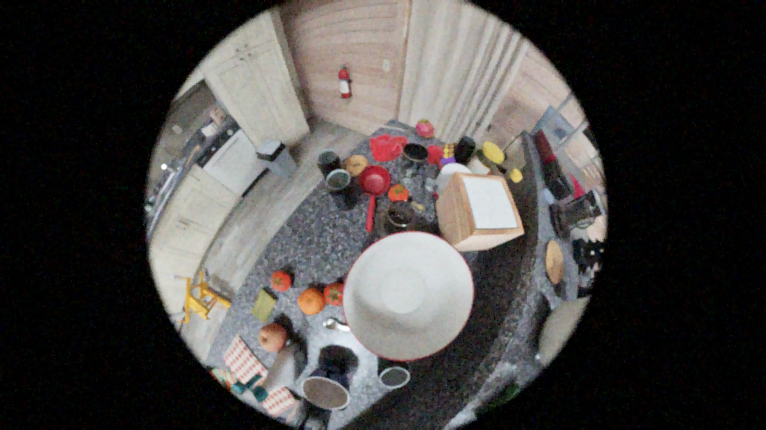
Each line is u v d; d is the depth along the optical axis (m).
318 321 0.290
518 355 0.093
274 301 0.291
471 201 0.227
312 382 0.181
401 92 1.102
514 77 0.405
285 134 1.476
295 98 1.250
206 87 0.511
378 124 1.565
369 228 0.368
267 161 1.233
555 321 0.076
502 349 0.110
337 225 0.393
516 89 0.458
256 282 0.317
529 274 0.159
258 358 0.211
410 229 0.381
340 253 0.363
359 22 0.539
